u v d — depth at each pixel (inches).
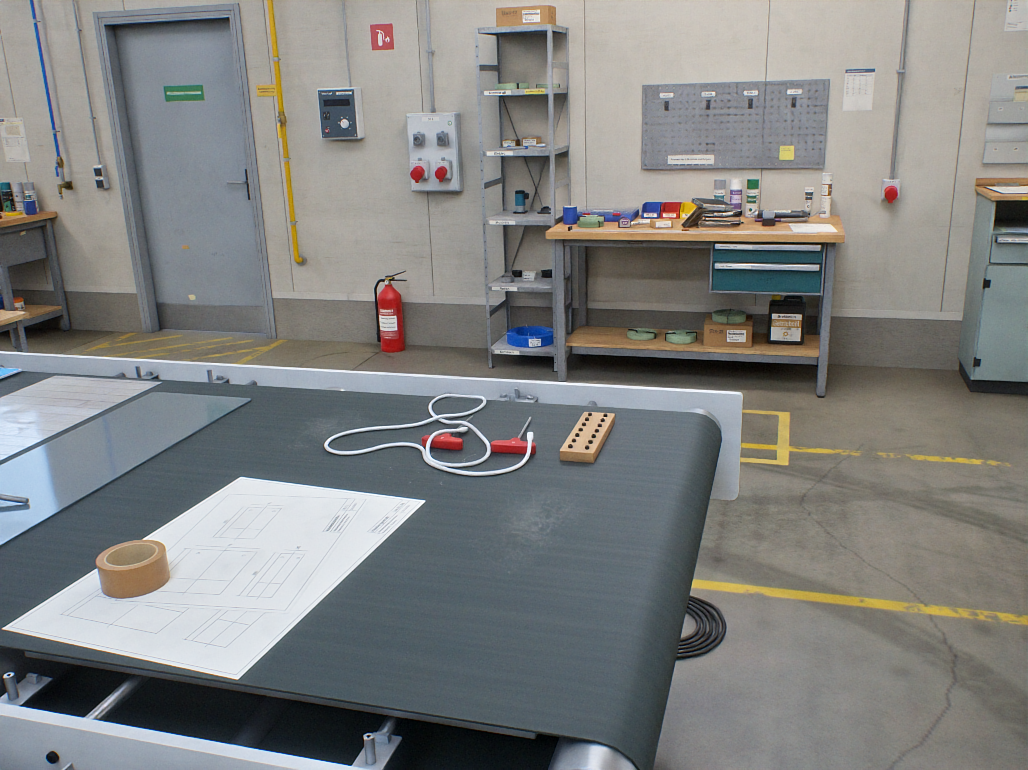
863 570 125.27
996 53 187.48
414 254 235.17
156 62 242.35
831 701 99.30
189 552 63.86
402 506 69.86
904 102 194.65
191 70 240.33
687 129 208.12
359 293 242.69
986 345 187.39
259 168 239.74
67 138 252.68
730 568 126.92
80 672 62.05
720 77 202.98
